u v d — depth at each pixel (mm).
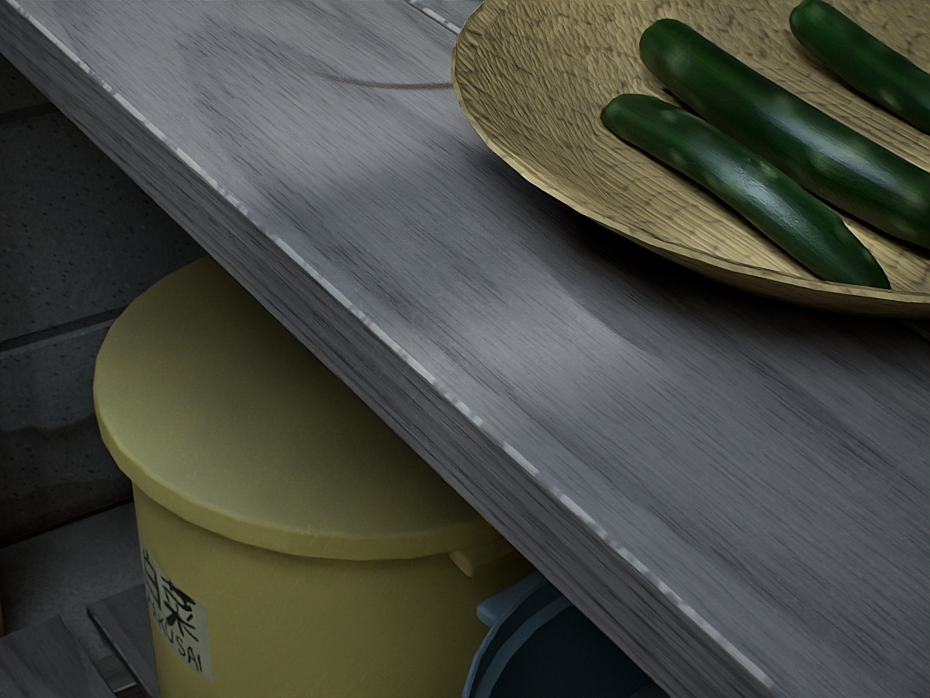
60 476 1552
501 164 657
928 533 490
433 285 585
